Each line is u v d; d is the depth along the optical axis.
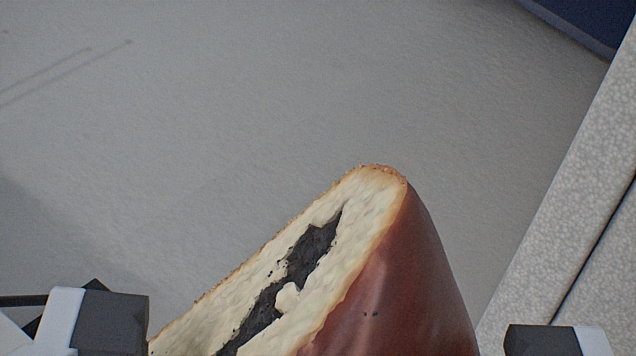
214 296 0.180
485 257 0.750
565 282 0.325
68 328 0.152
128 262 0.668
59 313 0.155
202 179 0.738
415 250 0.150
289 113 0.812
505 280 0.338
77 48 0.807
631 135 0.289
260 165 0.763
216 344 0.165
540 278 0.329
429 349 0.149
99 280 0.652
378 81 0.869
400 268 0.147
